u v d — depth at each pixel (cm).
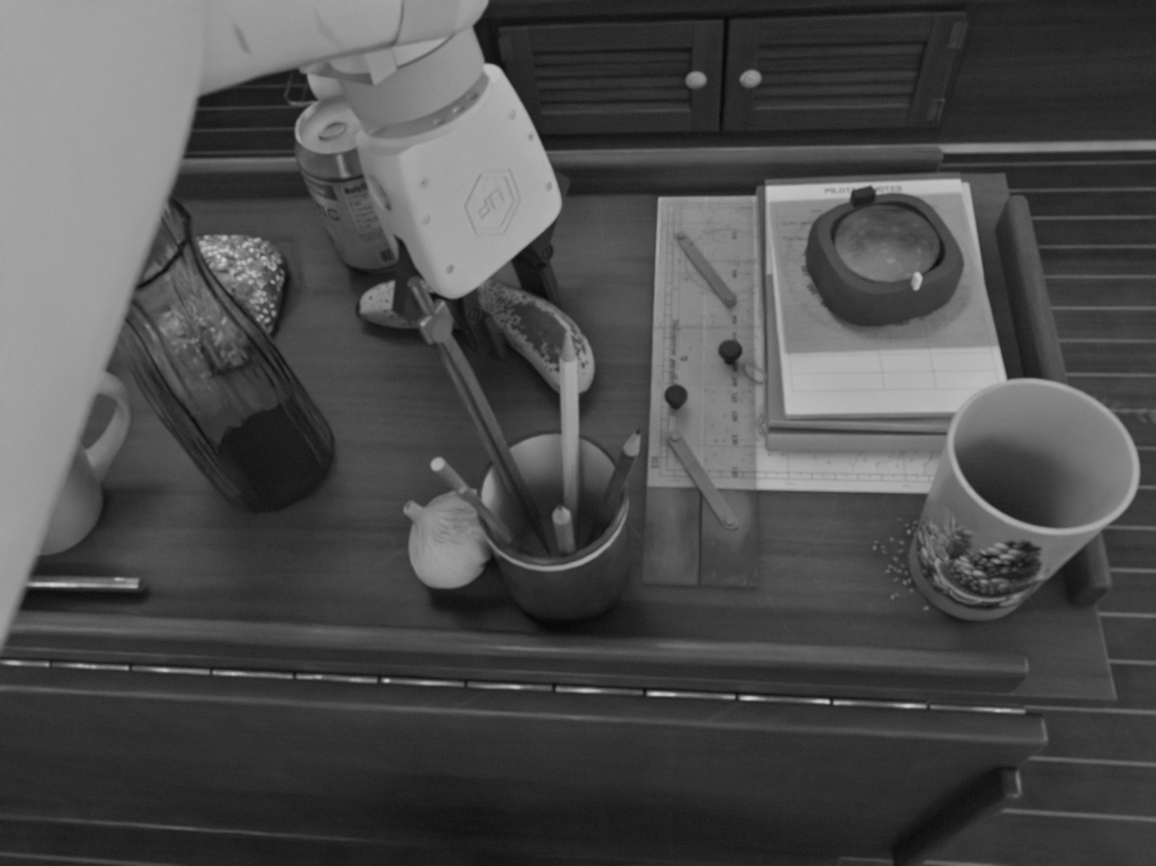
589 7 151.7
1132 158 166.8
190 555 59.4
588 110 170.4
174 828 92.8
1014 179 166.8
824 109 166.0
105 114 14.9
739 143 175.8
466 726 56.9
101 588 57.5
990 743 51.6
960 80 160.9
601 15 155.6
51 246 14.0
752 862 86.5
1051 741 119.4
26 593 59.1
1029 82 160.2
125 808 94.1
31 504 14.5
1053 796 116.2
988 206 67.9
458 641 51.9
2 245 13.1
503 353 62.7
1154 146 167.8
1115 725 119.6
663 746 57.4
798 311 60.5
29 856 123.5
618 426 61.4
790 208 65.0
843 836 78.1
